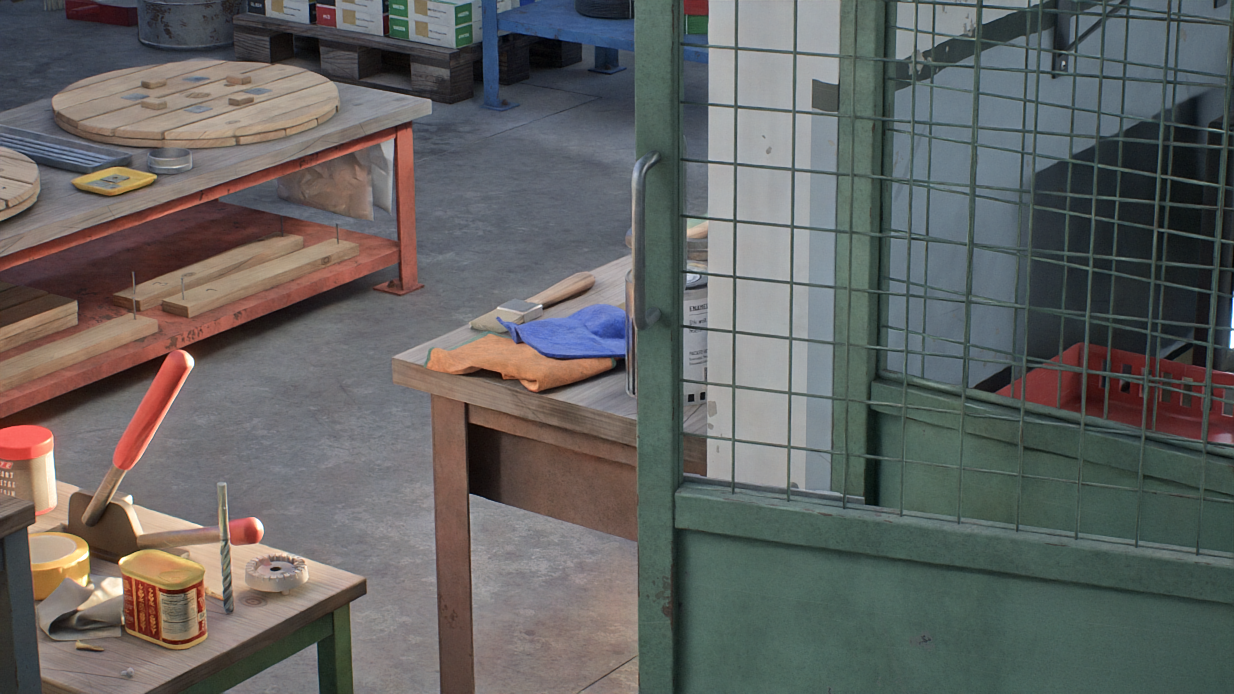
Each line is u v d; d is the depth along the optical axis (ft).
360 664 13.840
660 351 7.745
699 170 22.325
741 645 8.013
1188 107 10.773
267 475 16.208
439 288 19.489
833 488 8.965
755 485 7.892
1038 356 10.083
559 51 25.561
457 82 24.354
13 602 8.666
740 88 8.736
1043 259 8.325
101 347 17.247
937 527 7.637
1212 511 8.229
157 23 26.282
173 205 17.330
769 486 7.878
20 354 17.252
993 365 9.789
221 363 18.037
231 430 16.898
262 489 16.006
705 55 22.715
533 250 20.319
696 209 21.292
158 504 15.801
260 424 16.992
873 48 8.403
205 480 16.139
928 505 8.834
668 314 7.699
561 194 21.692
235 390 17.559
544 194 21.694
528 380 9.695
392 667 13.807
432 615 14.380
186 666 9.799
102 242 19.459
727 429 9.155
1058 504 8.543
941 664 7.814
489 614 14.389
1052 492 8.543
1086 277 10.295
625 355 9.902
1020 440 7.507
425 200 21.551
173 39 26.273
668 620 8.019
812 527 7.763
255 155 17.731
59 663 9.825
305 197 20.154
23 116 18.680
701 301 9.476
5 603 8.667
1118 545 7.511
